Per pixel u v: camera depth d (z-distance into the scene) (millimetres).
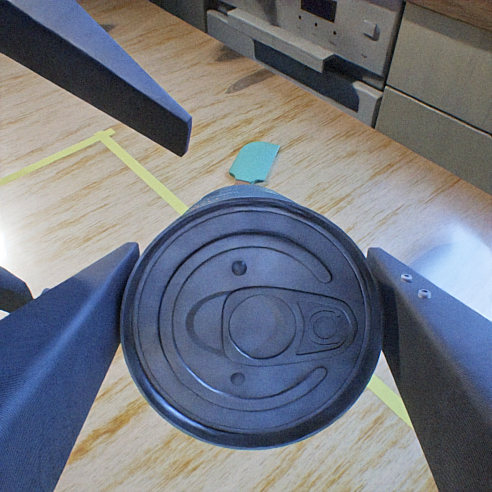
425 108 688
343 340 122
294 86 711
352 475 357
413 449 368
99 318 105
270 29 818
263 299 120
